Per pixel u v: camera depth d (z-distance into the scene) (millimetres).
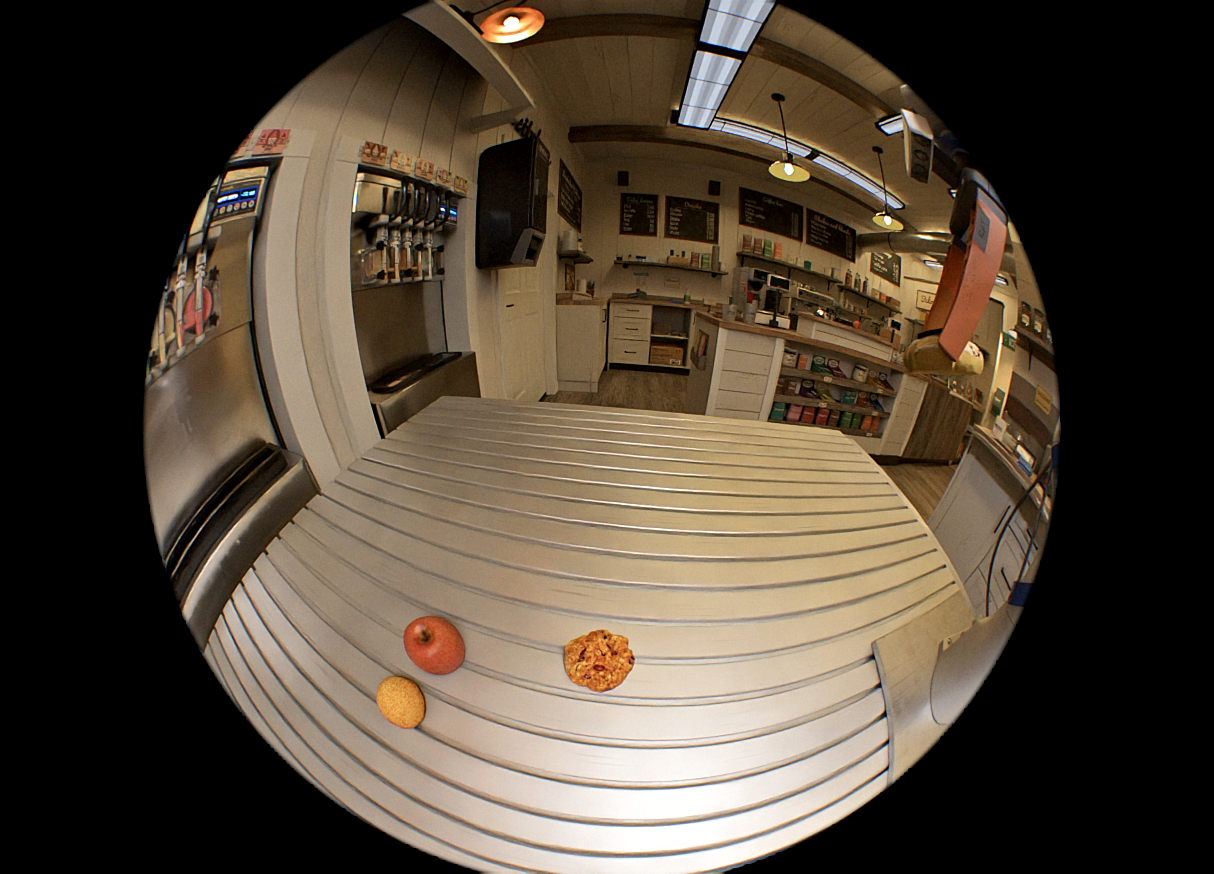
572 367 2816
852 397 1605
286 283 280
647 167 2654
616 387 3070
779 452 585
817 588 271
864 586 248
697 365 1812
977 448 421
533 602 284
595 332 2627
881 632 172
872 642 164
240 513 197
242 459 266
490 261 1099
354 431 591
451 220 848
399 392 731
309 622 162
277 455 323
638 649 235
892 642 144
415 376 827
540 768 111
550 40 438
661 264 3123
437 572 299
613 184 2831
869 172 1068
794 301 2928
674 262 3105
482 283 1220
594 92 1195
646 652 232
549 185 1751
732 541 367
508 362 1642
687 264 3094
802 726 114
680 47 506
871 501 406
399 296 813
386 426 694
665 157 2470
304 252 304
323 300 418
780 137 1308
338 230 371
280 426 394
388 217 540
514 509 420
